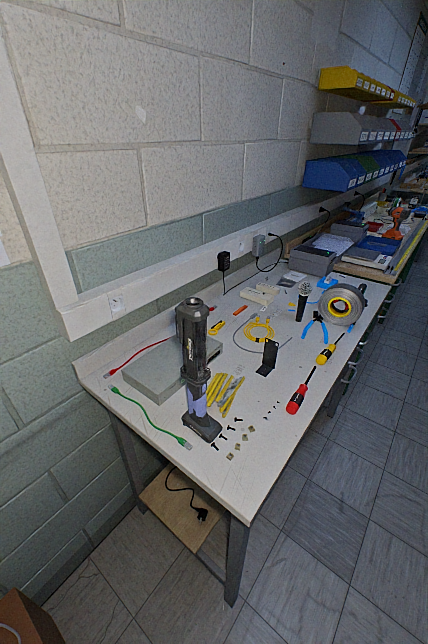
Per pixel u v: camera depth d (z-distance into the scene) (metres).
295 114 1.272
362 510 1.354
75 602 1.091
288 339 0.978
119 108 0.666
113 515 1.252
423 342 2.442
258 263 1.450
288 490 1.431
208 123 0.894
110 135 0.671
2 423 0.710
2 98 0.477
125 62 0.641
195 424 0.659
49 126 0.571
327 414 1.802
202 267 1.038
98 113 0.634
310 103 1.341
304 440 1.664
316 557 1.204
